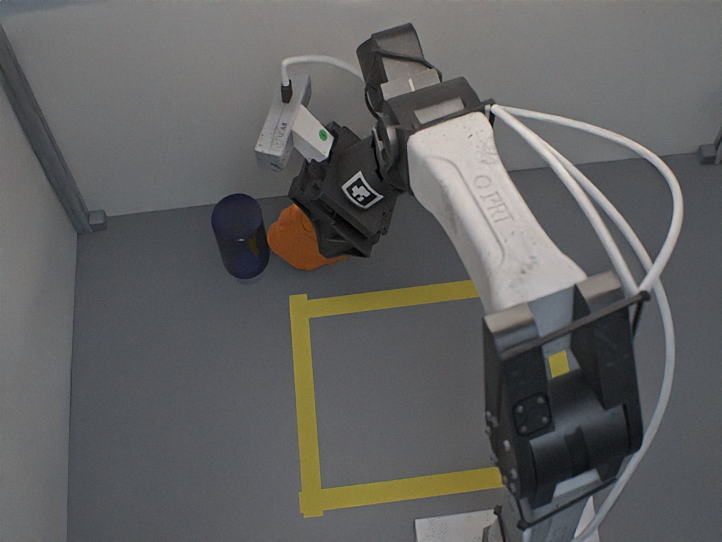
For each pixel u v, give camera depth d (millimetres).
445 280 1109
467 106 708
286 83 816
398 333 1081
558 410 590
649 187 1157
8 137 921
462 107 716
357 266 1120
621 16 952
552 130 1109
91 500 1005
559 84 1038
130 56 927
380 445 1024
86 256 1137
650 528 974
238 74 970
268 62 959
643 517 979
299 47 946
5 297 876
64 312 1067
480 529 965
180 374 1067
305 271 1119
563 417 588
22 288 928
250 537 984
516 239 611
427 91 727
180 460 1022
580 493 645
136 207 1152
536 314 586
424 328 1083
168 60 939
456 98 717
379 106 811
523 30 958
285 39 934
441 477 1006
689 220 1135
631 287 561
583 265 1112
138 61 935
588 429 588
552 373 1054
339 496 1000
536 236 613
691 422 1023
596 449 591
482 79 1018
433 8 918
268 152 806
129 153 1060
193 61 945
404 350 1072
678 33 982
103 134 1025
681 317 1079
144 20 888
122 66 938
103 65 933
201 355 1076
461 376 1056
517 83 1029
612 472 625
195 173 1107
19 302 915
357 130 1072
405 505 994
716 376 1046
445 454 1017
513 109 789
